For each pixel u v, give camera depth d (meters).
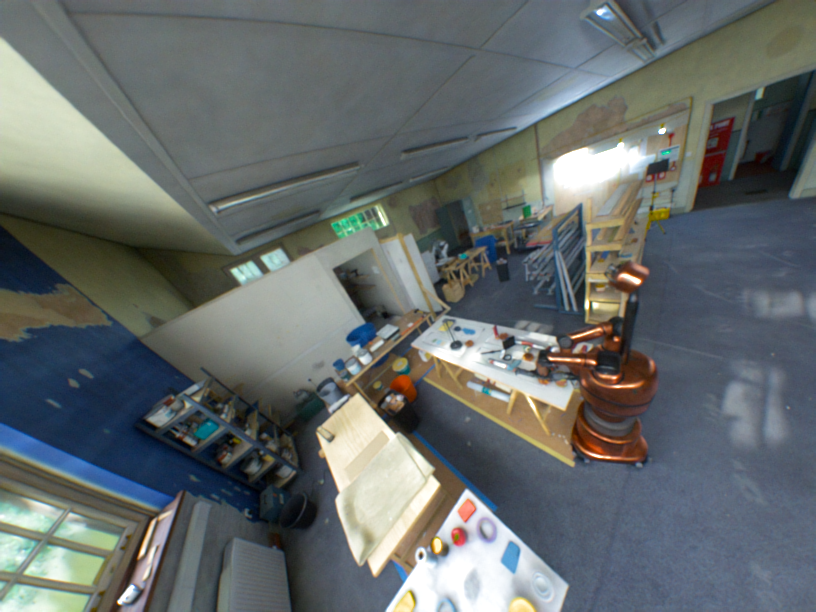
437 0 0.900
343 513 1.354
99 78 0.600
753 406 1.522
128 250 3.649
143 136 0.882
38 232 2.015
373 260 4.763
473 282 5.690
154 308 3.138
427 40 1.125
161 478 1.516
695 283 2.764
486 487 1.815
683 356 2.058
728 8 2.278
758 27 2.769
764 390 1.569
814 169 3.120
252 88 0.939
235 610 1.193
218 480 1.964
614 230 2.399
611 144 4.435
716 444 1.446
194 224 2.211
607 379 1.090
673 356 2.100
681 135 3.918
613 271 0.948
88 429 1.311
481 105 2.528
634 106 4.122
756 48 2.880
